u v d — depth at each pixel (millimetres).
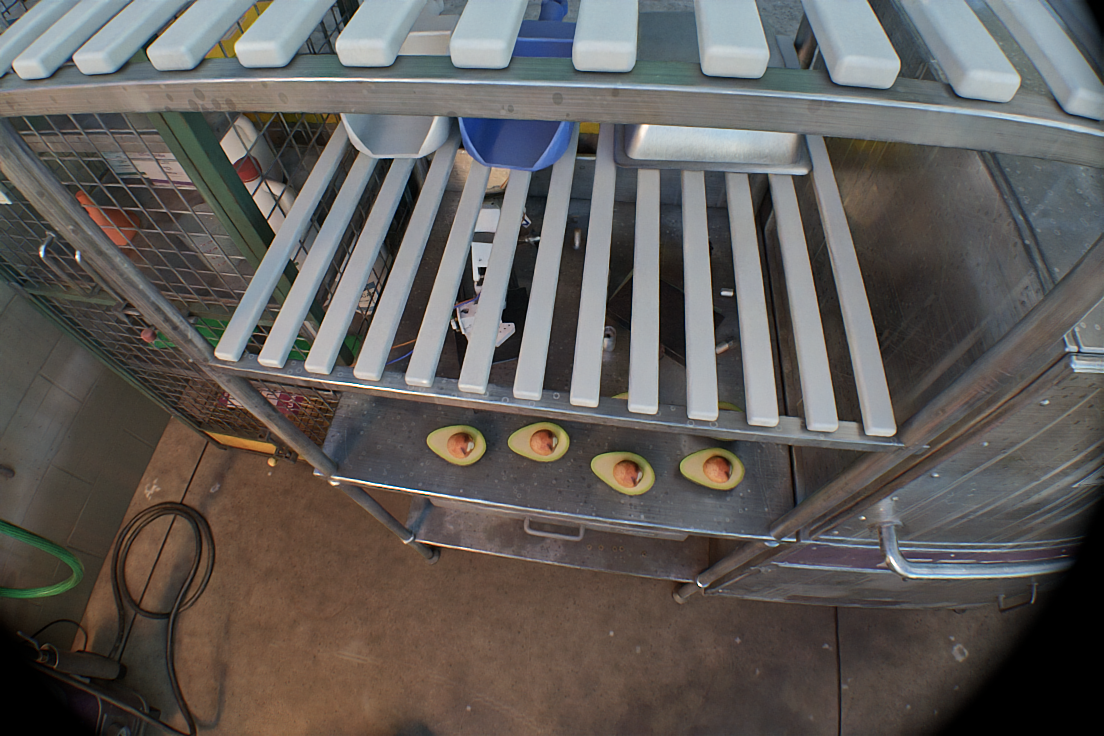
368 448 952
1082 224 421
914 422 464
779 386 964
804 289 581
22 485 1351
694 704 1337
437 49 848
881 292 670
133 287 483
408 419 980
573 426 949
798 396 930
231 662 1462
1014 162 473
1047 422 414
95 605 1560
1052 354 369
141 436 1821
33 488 1388
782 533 781
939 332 534
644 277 607
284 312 614
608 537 1366
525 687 1398
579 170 1212
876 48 218
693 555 1322
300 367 586
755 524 826
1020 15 237
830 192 665
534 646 1461
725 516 838
